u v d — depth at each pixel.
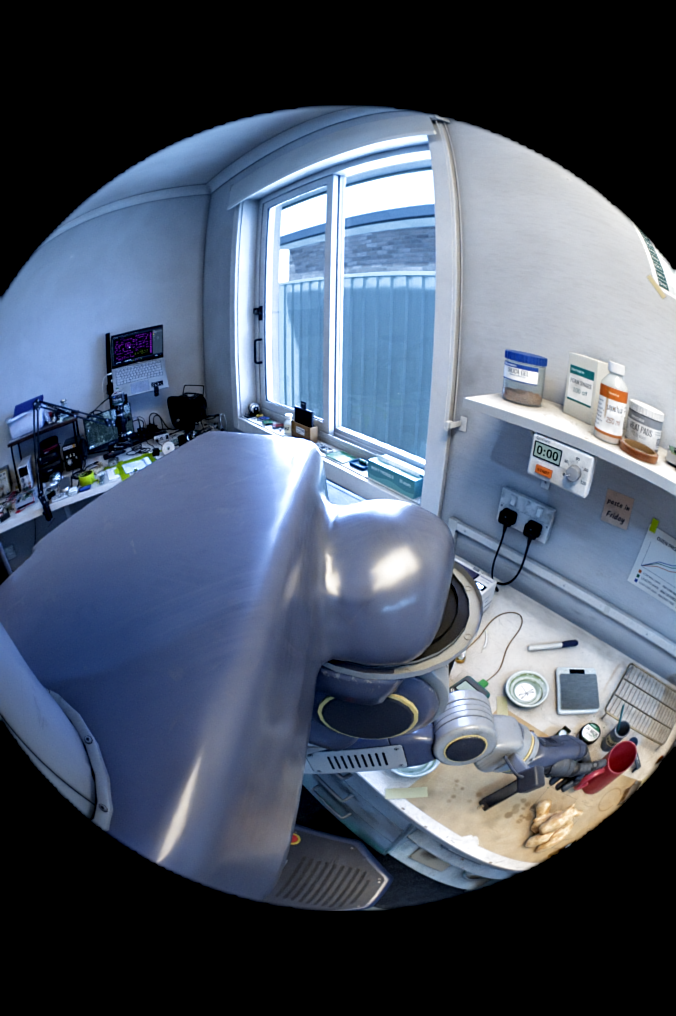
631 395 0.587
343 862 0.665
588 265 0.534
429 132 0.527
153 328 1.811
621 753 0.406
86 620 0.109
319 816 1.008
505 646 0.783
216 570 0.140
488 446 0.931
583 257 0.533
